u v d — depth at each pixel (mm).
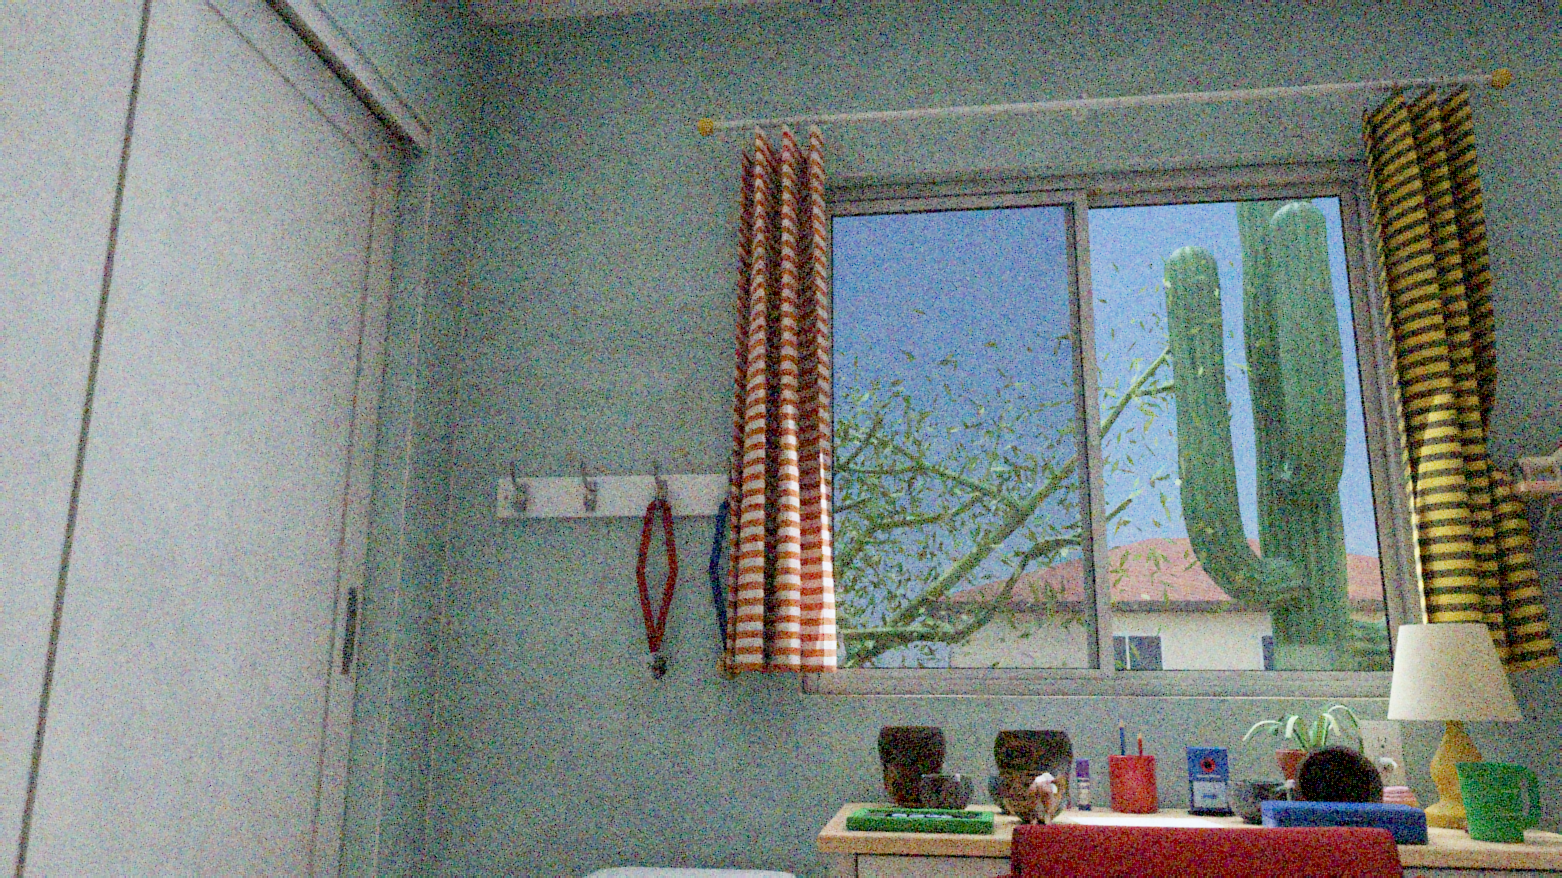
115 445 1465
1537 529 2129
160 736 1614
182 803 1657
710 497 2339
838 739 2213
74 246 1413
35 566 1340
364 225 2238
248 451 1839
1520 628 1989
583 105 2603
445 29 2463
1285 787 1804
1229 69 2414
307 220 2031
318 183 2071
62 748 1364
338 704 2082
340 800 2081
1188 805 2103
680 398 2413
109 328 1459
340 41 2039
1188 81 2420
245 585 1822
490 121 2626
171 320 1659
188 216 1703
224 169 1793
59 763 1359
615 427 2418
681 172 2532
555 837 2243
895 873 1634
